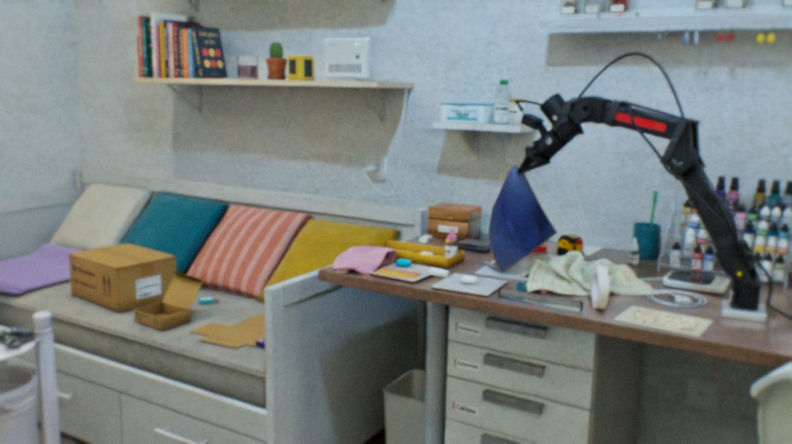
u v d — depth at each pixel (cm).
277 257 278.6
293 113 294.0
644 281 194.9
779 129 205.1
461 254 210.5
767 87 205.2
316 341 216.7
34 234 345.1
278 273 268.8
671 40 216.5
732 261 163.6
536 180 244.5
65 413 255.5
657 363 232.3
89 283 263.9
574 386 181.7
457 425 201.2
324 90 284.4
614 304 173.9
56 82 351.1
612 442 204.0
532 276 192.3
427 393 204.0
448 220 242.7
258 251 279.7
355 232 269.9
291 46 289.7
